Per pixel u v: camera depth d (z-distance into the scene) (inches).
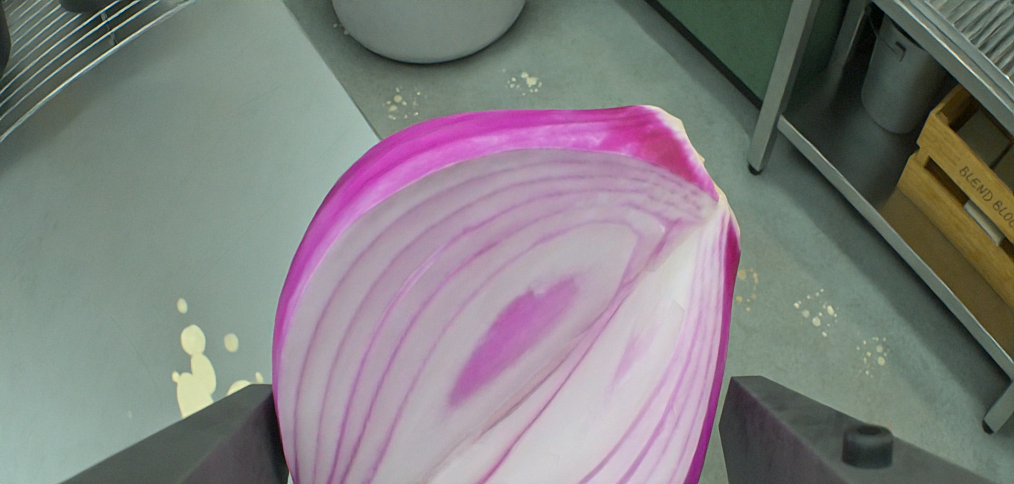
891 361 58.74
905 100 59.66
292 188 16.08
